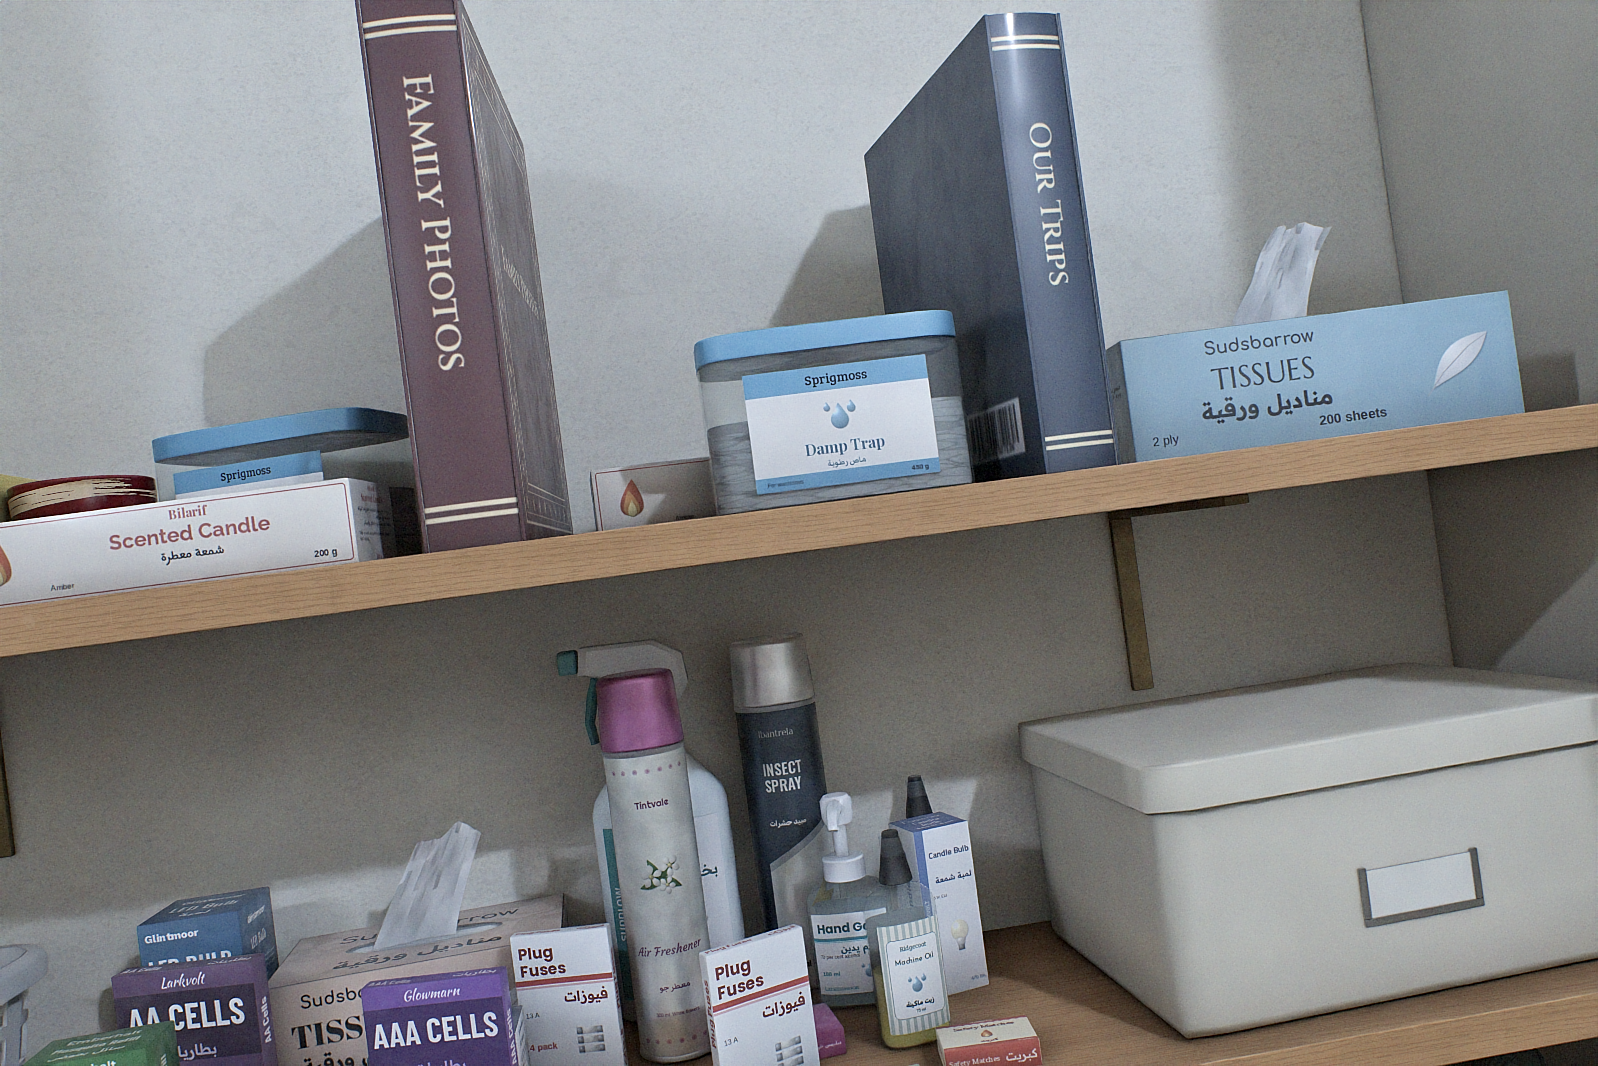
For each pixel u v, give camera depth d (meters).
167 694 0.864
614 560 0.628
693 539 0.632
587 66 0.905
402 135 0.631
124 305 0.869
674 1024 0.740
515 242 0.750
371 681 0.878
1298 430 0.723
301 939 0.841
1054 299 0.662
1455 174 0.879
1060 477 0.651
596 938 0.731
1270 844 0.682
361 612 0.879
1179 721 0.800
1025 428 0.675
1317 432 0.723
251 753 0.869
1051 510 0.650
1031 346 0.658
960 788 0.917
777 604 0.908
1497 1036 0.666
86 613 0.602
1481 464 0.892
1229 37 0.954
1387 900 0.691
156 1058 0.629
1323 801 0.688
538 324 0.819
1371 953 0.689
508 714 0.886
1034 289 0.661
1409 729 0.692
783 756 0.838
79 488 0.732
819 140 0.921
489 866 0.882
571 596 0.893
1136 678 0.922
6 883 0.850
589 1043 0.731
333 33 0.888
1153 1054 0.668
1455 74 0.865
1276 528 0.946
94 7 0.873
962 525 0.646
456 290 0.631
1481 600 0.911
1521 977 0.705
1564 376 0.800
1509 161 0.824
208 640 0.868
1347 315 0.724
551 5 0.904
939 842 0.796
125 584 0.624
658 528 0.630
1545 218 0.798
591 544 0.627
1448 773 0.700
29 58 0.867
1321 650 0.947
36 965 0.761
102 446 0.865
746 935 0.898
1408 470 0.670
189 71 0.878
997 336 0.695
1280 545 0.946
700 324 0.908
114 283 0.869
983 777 0.919
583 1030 0.732
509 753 0.886
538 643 0.890
